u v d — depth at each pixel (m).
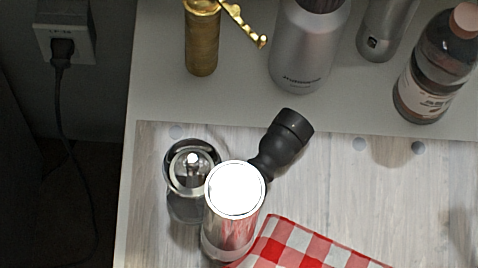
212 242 0.967
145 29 1.130
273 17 1.143
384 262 1.057
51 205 1.816
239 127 1.097
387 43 1.078
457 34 0.915
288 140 1.051
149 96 1.105
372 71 1.128
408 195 1.082
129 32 1.378
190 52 1.060
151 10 1.138
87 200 1.822
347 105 1.114
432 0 1.161
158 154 1.083
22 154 1.587
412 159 1.095
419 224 1.072
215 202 0.852
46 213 1.811
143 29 1.130
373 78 1.125
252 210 0.852
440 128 1.111
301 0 0.919
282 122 1.057
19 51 1.459
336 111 1.111
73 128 1.793
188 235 1.056
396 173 1.089
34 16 1.339
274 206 1.071
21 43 1.430
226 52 1.126
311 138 1.097
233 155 1.086
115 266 1.044
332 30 0.956
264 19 1.141
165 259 1.047
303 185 1.080
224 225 0.876
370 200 1.078
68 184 1.830
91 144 1.856
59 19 1.272
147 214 1.061
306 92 1.108
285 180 1.080
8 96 1.446
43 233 1.799
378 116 1.111
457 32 0.913
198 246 1.053
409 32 1.146
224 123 1.100
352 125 1.106
